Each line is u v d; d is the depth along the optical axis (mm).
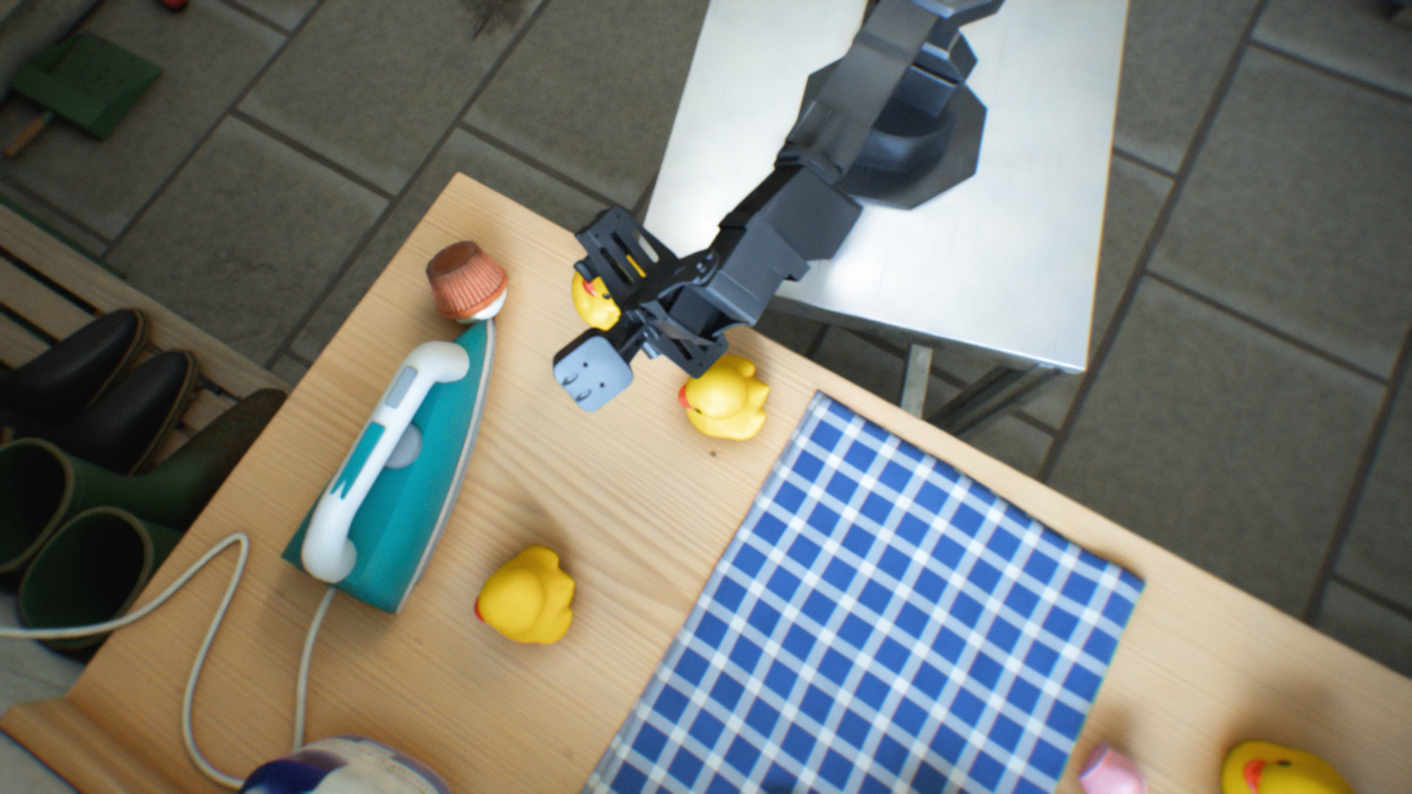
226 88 2111
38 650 927
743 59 1118
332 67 2118
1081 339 972
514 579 748
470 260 857
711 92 1104
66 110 2036
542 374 896
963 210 1031
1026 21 1115
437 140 2037
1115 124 1959
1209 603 793
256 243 1966
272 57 2139
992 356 1001
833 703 778
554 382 892
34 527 1114
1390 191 1872
